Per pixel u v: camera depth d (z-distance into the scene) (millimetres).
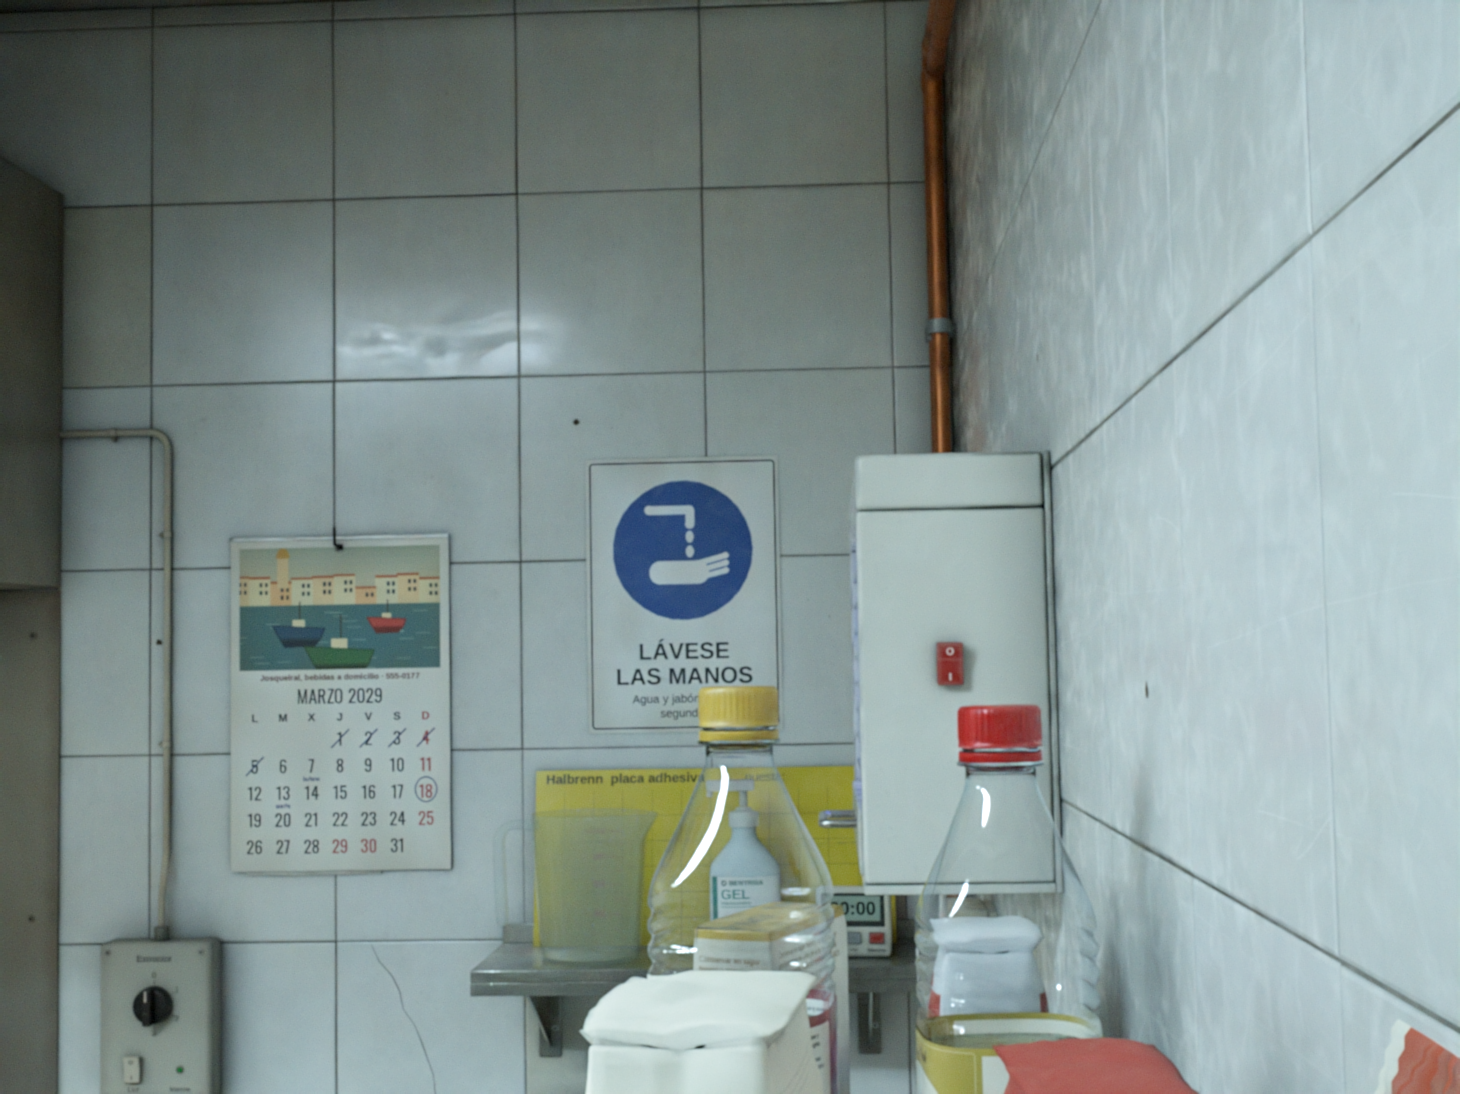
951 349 1972
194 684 1989
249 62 2032
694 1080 532
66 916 1979
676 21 2012
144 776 1985
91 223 2029
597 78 2012
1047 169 1108
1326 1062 518
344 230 2014
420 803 1963
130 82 2038
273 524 1997
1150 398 775
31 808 1985
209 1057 1923
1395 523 444
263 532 1997
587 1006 1946
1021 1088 537
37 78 2043
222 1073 1960
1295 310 534
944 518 1122
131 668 1994
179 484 2005
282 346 2009
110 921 1976
